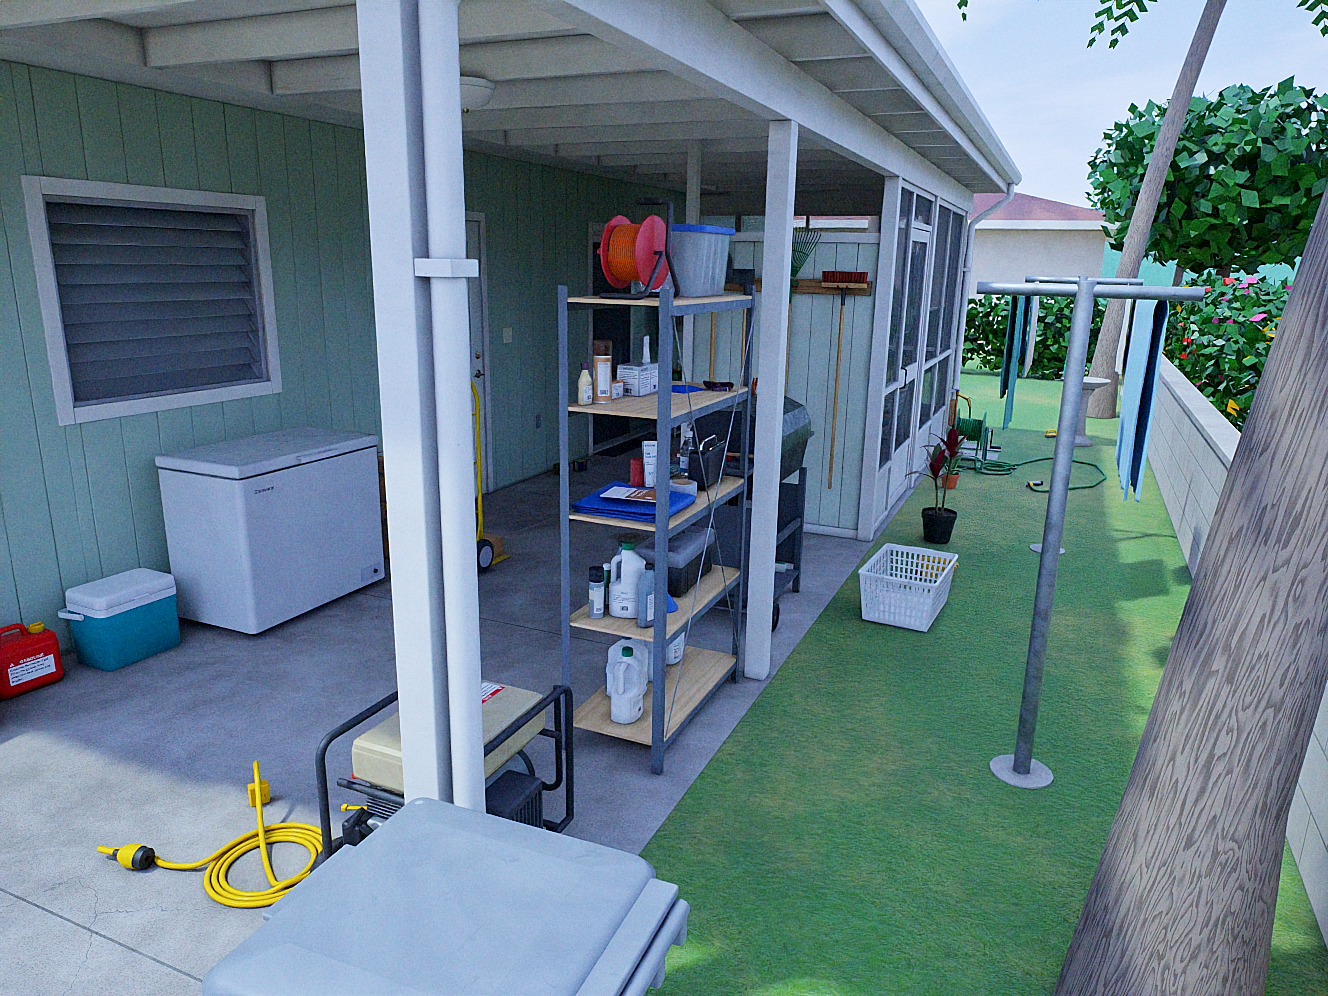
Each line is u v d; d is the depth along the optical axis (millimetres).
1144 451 3285
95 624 3881
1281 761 1767
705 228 3148
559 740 2813
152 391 4375
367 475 4818
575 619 3273
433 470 1687
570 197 7613
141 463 4329
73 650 4136
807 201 9369
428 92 1492
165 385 4443
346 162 5287
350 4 3198
